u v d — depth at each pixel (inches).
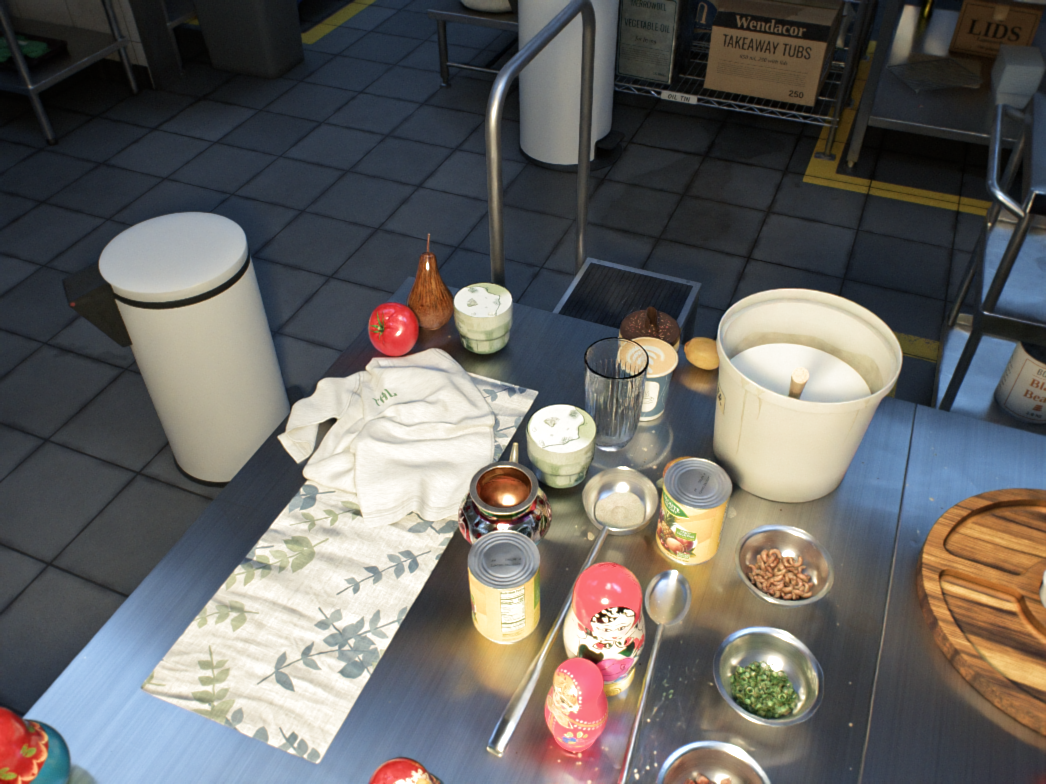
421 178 129.77
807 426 40.00
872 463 46.05
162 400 80.40
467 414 48.33
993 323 73.24
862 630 38.96
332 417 49.00
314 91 151.33
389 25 172.19
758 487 44.04
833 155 132.99
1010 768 34.48
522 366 51.88
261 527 43.50
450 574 41.36
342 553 42.26
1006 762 34.65
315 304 108.20
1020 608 39.14
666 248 115.97
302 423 47.82
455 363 51.35
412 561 41.88
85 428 93.22
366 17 175.32
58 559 81.03
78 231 120.63
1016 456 46.28
